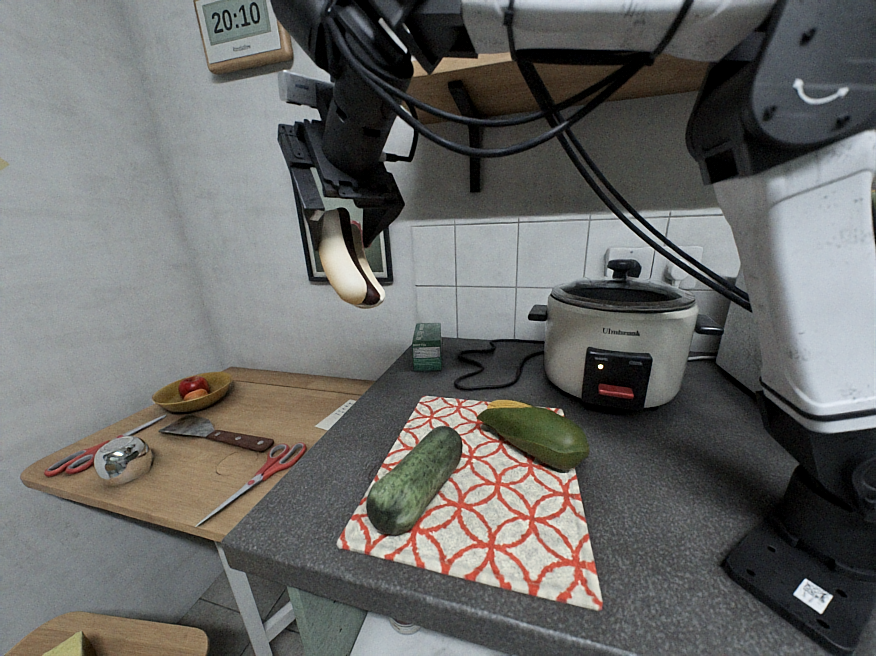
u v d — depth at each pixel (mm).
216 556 1142
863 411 215
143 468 621
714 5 181
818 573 256
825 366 221
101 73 780
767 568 261
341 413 803
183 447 700
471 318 817
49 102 699
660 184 634
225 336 1077
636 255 650
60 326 732
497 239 739
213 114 835
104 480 588
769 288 226
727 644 224
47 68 694
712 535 300
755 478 362
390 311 883
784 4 162
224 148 858
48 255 709
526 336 794
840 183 187
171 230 949
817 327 216
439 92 538
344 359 977
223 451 682
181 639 604
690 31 196
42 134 691
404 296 857
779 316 226
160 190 916
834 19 158
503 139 681
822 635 218
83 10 744
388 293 867
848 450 225
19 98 658
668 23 195
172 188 943
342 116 280
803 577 253
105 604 837
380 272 846
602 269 701
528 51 261
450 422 478
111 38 795
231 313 1038
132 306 864
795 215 199
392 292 863
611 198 663
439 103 587
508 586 261
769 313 233
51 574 737
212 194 913
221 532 498
